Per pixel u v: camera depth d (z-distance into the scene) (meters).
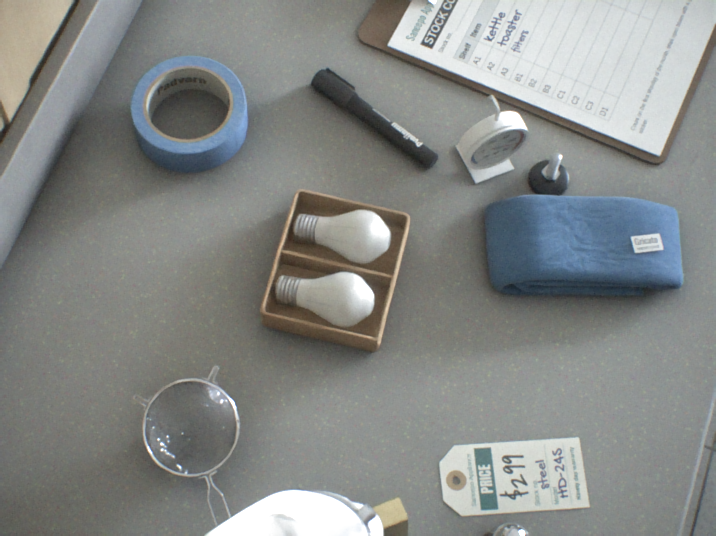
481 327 1.141
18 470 1.074
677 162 1.218
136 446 1.086
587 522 1.069
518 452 1.092
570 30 1.274
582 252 1.142
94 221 1.174
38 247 1.162
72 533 1.053
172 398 1.080
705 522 2.000
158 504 1.065
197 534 1.055
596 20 1.280
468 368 1.124
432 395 1.112
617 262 1.139
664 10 1.287
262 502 0.712
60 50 1.145
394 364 1.124
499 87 1.243
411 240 1.175
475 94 1.244
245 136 1.215
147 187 1.191
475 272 1.163
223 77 1.202
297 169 1.203
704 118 1.240
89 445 1.085
